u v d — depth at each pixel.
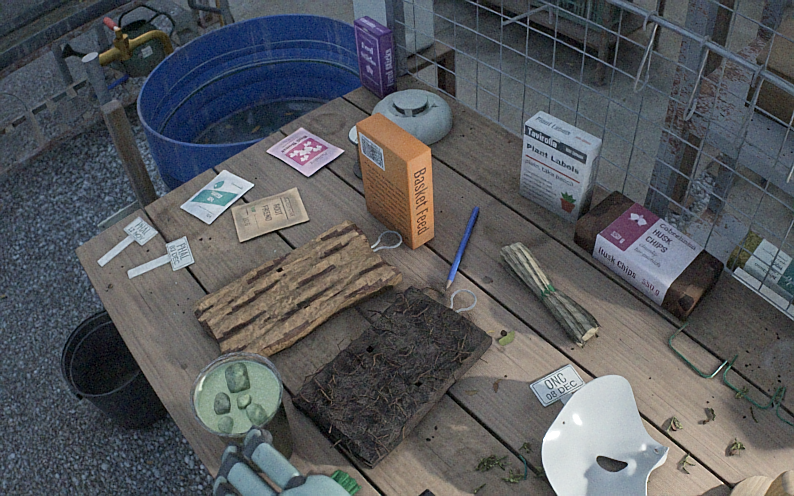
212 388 0.617
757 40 0.955
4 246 2.184
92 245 0.933
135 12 3.567
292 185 0.995
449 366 0.733
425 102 1.040
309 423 0.713
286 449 0.659
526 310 0.807
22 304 1.972
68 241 2.175
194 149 1.194
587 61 2.782
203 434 0.706
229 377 0.617
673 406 0.694
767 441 0.644
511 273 0.842
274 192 0.987
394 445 0.681
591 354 0.755
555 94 2.600
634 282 0.811
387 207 0.880
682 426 0.672
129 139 1.156
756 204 2.101
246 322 0.795
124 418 1.559
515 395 0.724
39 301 1.978
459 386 0.737
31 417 1.658
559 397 0.715
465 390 0.733
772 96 0.768
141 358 0.783
